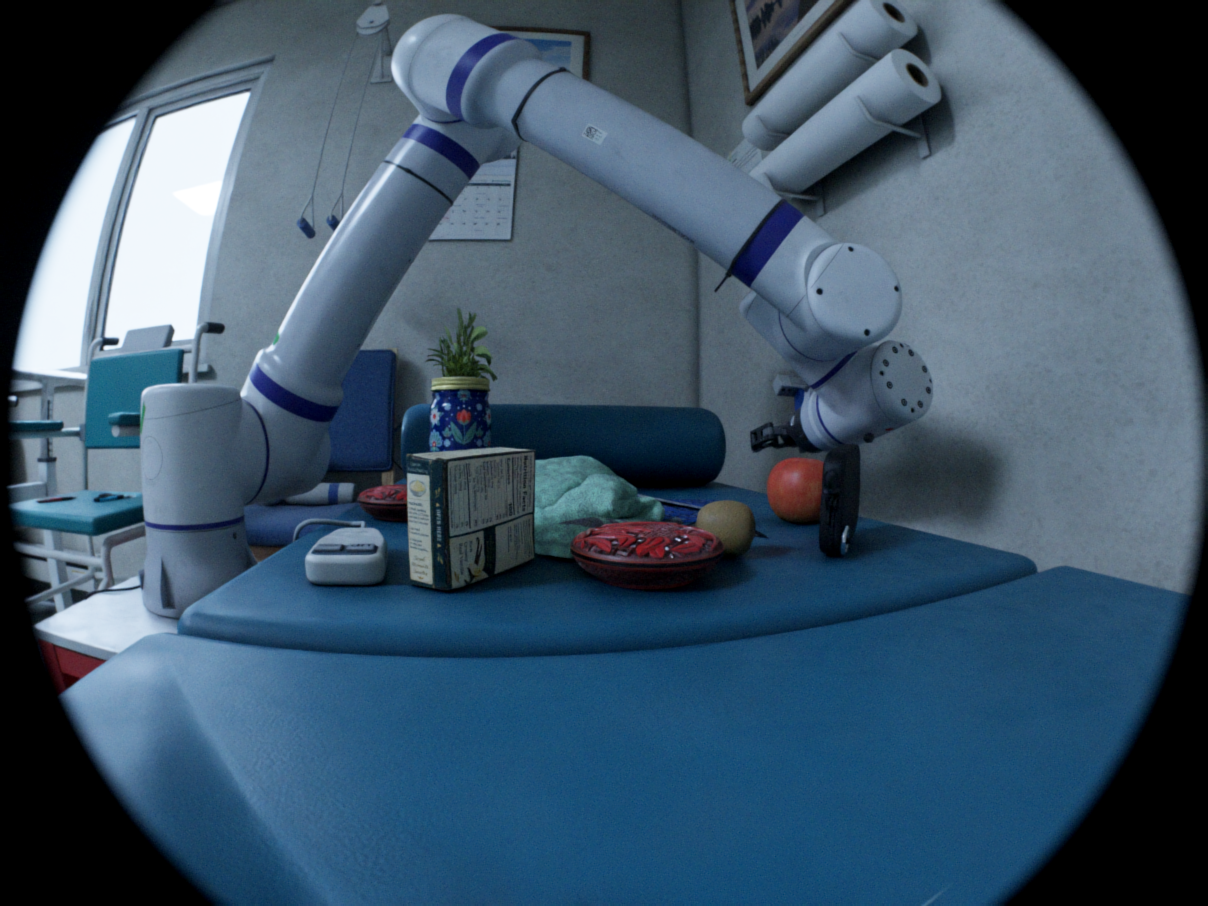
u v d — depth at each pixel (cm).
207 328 110.8
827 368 60.0
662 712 18.8
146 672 15.3
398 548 45.1
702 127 158.9
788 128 94.0
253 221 140.1
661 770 14.8
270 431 64.7
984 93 49.2
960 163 58.9
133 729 11.1
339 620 26.6
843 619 31.2
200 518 51.0
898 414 55.1
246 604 26.4
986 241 57.5
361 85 144.0
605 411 96.4
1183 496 29.0
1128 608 20.4
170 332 107.9
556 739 16.7
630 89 164.2
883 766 13.4
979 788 10.8
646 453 95.0
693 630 29.4
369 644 25.6
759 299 60.7
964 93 53.2
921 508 75.5
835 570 38.7
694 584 36.5
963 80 52.3
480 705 18.8
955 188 61.3
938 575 35.0
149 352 100.6
